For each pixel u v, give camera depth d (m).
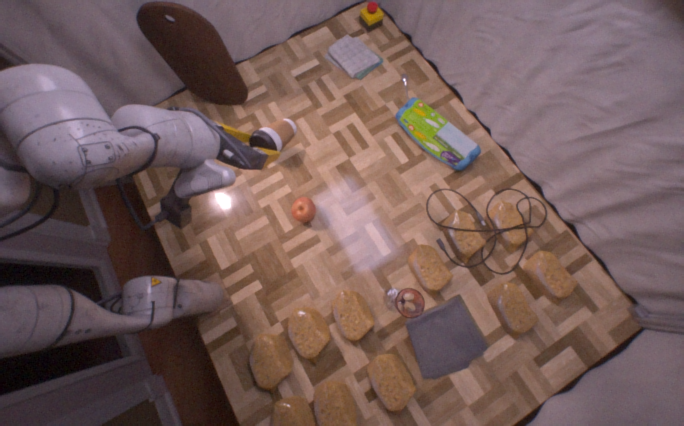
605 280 0.885
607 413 0.675
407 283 0.897
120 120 0.308
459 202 0.964
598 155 0.748
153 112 0.316
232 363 0.848
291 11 1.088
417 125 0.969
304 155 1.026
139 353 1.512
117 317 0.513
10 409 0.905
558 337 0.845
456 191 0.971
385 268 0.911
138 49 0.913
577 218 0.895
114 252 1.710
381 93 1.088
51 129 0.220
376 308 0.879
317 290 0.898
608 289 0.878
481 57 0.908
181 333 1.578
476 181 0.983
